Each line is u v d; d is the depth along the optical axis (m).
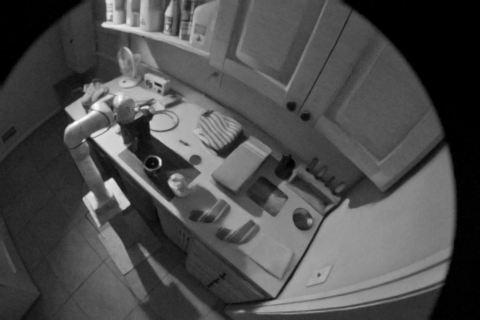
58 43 1.493
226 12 0.455
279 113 0.991
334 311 0.441
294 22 0.375
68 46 1.364
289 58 0.476
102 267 1.630
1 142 1.668
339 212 0.924
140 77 1.361
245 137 1.234
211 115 1.147
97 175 0.886
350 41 0.319
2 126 1.554
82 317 1.405
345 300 0.414
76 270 1.566
